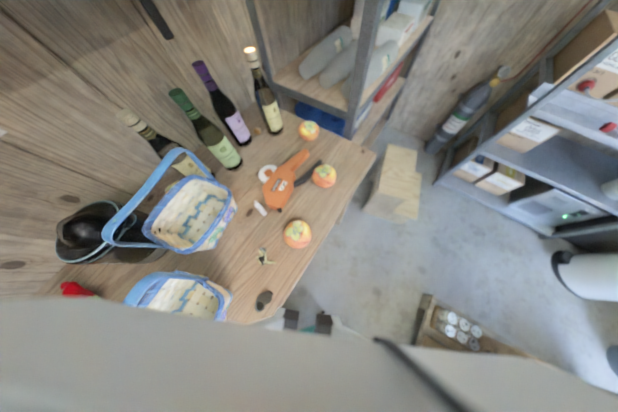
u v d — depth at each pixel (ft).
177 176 1.840
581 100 2.389
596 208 3.139
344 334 0.264
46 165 1.135
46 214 1.245
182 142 1.870
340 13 2.990
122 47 1.169
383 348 0.186
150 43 1.278
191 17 1.399
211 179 1.381
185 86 1.626
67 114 1.109
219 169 1.877
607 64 2.025
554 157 3.283
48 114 1.041
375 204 3.888
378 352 0.178
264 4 1.840
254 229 1.569
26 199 1.125
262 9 1.852
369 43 1.350
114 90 1.244
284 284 1.368
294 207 1.656
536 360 2.153
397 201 3.421
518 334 3.354
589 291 3.338
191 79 1.638
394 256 4.078
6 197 1.044
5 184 1.018
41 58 0.920
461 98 4.044
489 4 2.799
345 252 4.141
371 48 1.422
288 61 2.566
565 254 3.785
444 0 3.056
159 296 1.073
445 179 4.631
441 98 4.384
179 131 1.787
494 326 3.428
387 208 3.859
